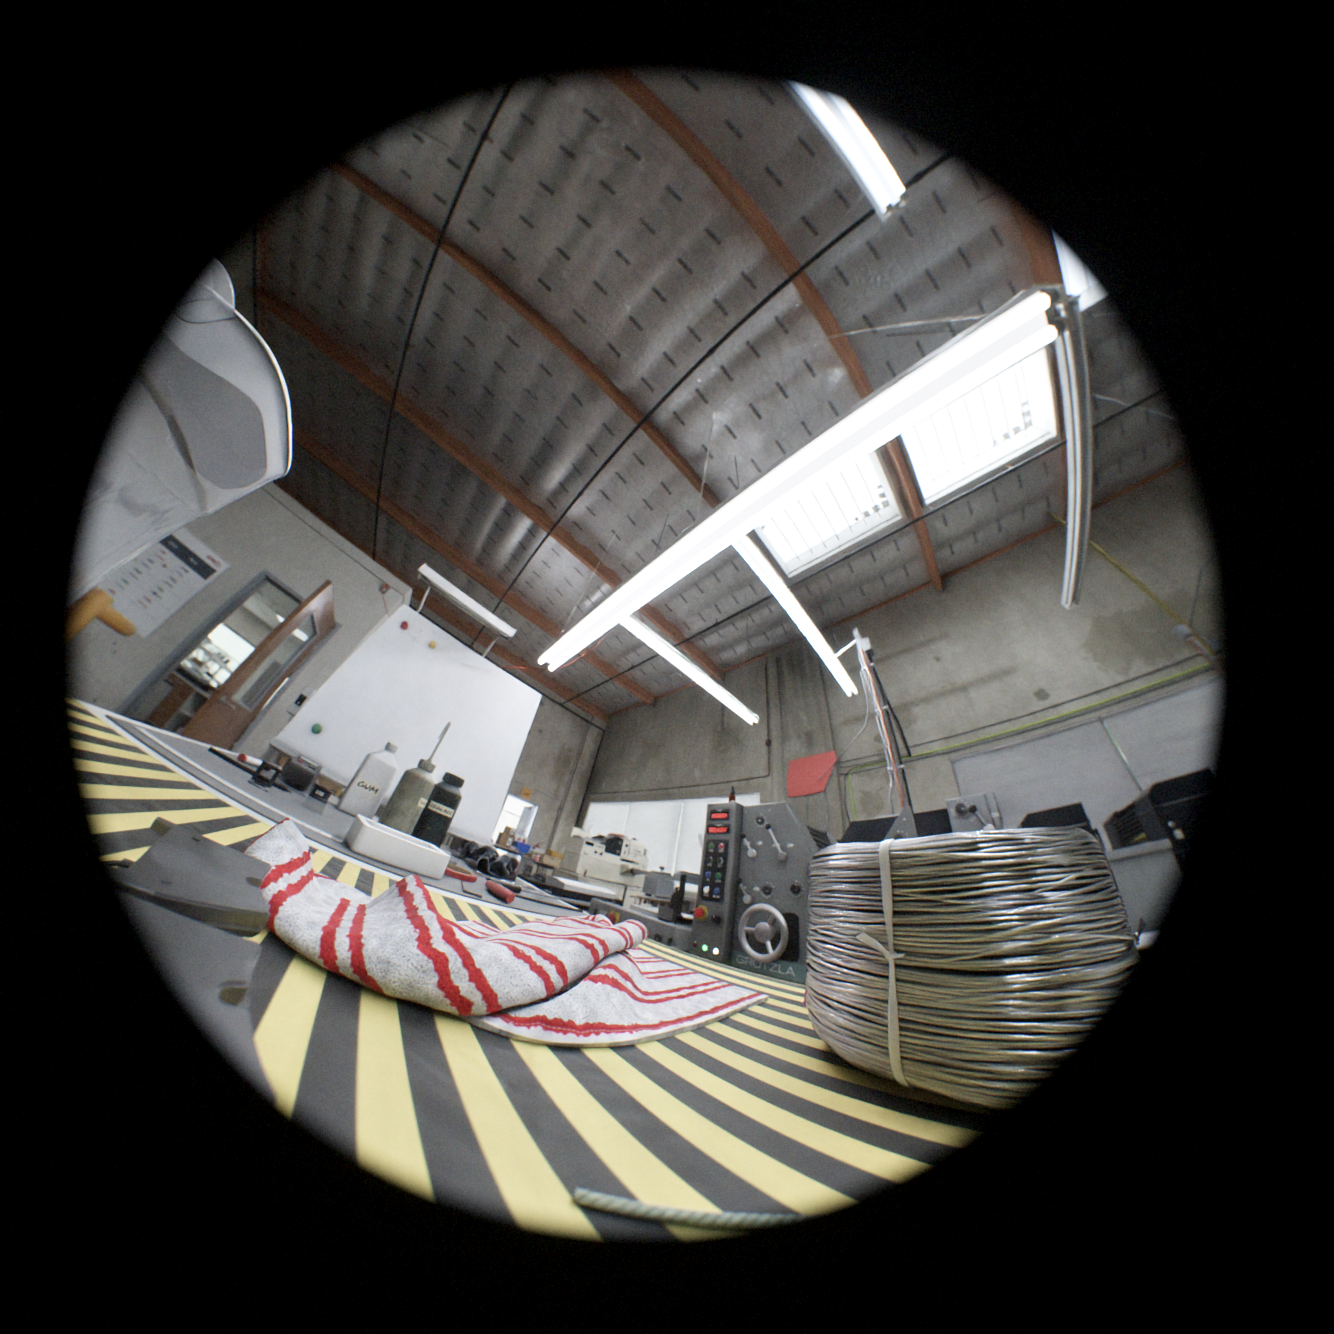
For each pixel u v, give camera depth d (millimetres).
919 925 107
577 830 3805
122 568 1058
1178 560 1460
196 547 1548
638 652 7617
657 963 287
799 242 1868
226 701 1191
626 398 3449
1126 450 1814
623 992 160
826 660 2763
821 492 4393
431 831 678
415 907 147
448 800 740
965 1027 65
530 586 6614
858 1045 92
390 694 929
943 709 3373
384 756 684
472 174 1583
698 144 1257
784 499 821
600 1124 60
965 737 2985
